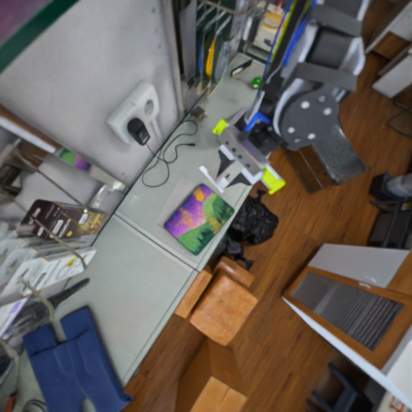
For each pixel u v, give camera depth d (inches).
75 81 8.82
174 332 51.71
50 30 6.59
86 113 10.64
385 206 58.35
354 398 38.93
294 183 60.23
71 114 9.76
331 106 5.45
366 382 45.54
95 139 12.62
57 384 15.72
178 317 52.57
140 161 20.86
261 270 54.97
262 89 13.04
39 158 9.49
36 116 8.11
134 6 8.99
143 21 10.05
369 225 57.13
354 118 65.36
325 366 48.95
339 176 46.31
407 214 45.48
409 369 19.09
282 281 54.20
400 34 60.84
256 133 8.75
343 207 58.45
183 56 15.74
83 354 15.86
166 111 19.27
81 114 10.36
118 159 16.71
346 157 47.39
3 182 7.82
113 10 8.21
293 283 50.17
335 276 39.03
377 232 54.35
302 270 54.72
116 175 17.97
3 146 7.51
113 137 14.27
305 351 49.98
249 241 49.89
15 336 15.98
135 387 48.55
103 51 9.14
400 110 66.23
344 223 57.38
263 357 49.92
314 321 34.87
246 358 49.96
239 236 47.26
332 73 5.38
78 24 7.32
